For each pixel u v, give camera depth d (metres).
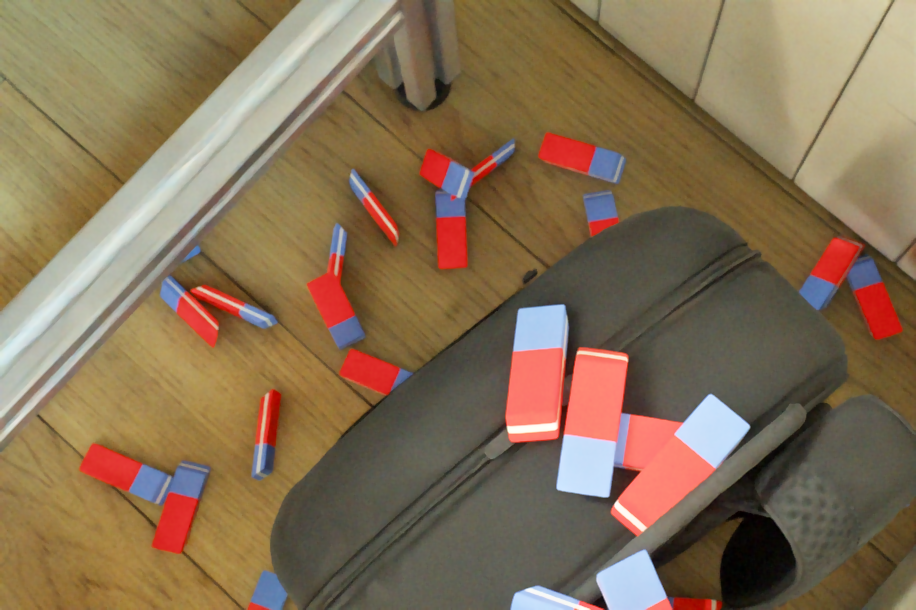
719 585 1.037
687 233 0.682
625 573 0.565
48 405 1.069
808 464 0.607
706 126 1.121
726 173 1.110
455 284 1.090
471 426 0.628
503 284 1.089
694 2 0.974
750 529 0.885
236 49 1.135
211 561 1.042
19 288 1.090
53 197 1.107
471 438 0.626
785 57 0.941
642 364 0.631
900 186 0.969
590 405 0.607
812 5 0.864
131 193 0.877
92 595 1.037
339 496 0.648
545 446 0.619
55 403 1.069
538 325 0.635
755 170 1.110
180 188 0.887
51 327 0.857
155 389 1.072
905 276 1.090
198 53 1.134
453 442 0.628
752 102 1.032
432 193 1.107
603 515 0.609
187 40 1.137
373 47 0.929
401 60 1.026
